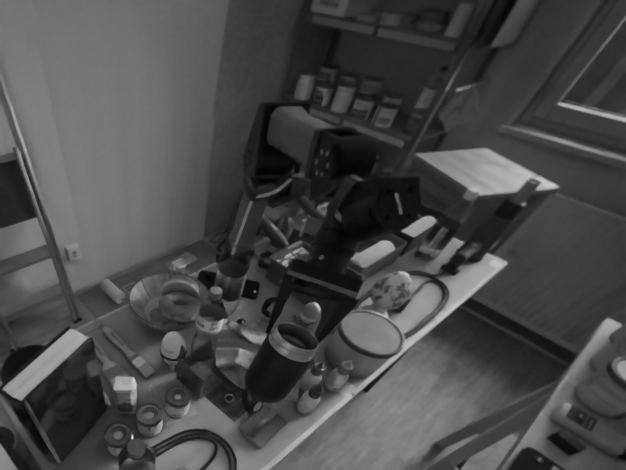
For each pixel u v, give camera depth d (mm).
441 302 972
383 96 1965
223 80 1786
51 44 1259
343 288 450
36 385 481
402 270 1069
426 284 1029
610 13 1328
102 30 1325
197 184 2157
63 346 532
